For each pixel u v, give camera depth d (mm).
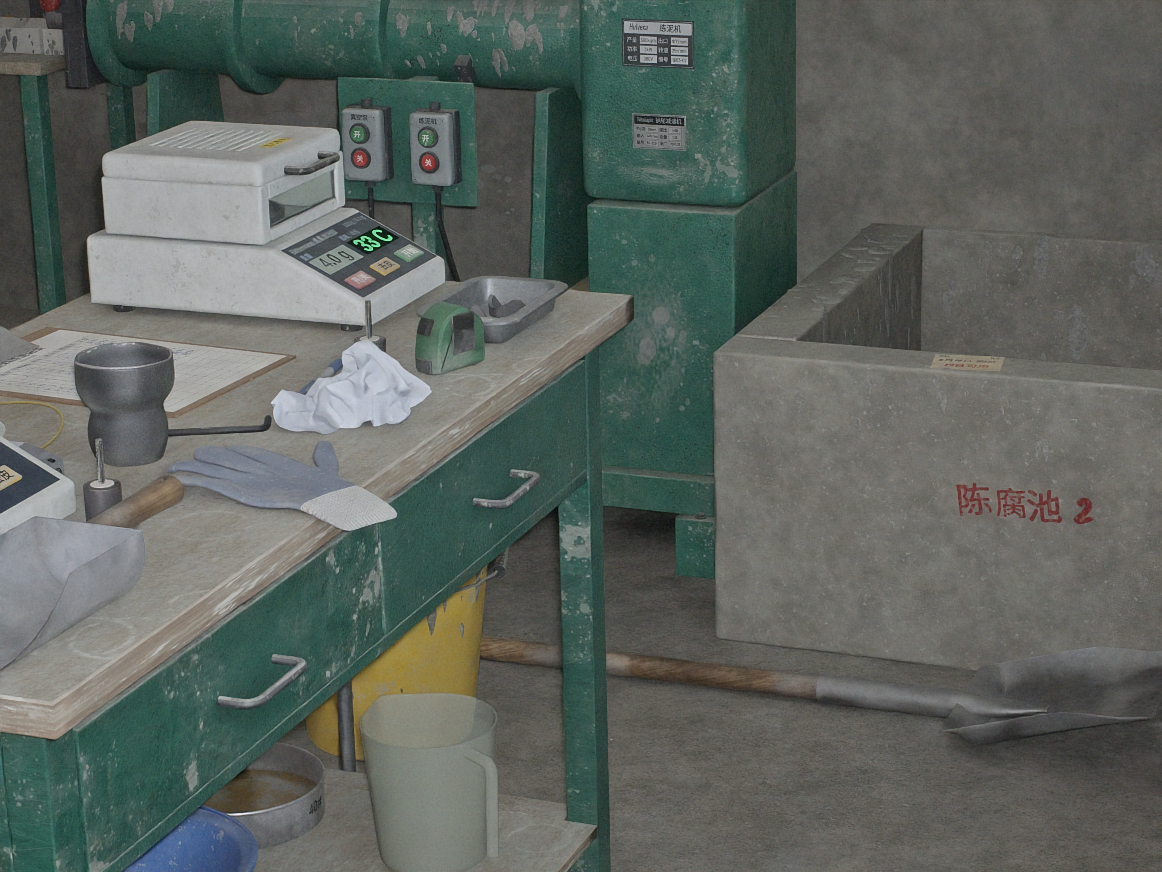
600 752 3142
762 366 4003
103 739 2088
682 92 4255
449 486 2665
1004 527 3937
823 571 4064
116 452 2464
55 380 2735
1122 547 3880
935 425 3930
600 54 4287
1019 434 3887
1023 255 4680
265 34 4562
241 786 3249
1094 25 4550
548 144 4414
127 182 2936
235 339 2881
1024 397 3868
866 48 4706
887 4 4670
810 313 4218
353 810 3207
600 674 3118
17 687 1988
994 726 3705
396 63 4501
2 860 2058
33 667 2024
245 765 2320
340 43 4517
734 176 4267
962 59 4650
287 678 2294
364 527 2492
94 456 2508
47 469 2317
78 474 2458
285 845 3122
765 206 4411
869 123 4744
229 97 5197
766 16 4292
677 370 4376
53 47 4769
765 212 4414
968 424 3911
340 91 4379
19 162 5416
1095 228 4650
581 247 4593
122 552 2107
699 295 4324
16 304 5518
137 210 2942
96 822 2090
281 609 2350
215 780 2271
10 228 5470
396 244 3028
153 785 2168
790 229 4552
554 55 4382
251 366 2767
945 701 3834
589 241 4367
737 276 4306
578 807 3159
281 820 3118
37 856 2044
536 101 4404
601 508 3071
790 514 4056
